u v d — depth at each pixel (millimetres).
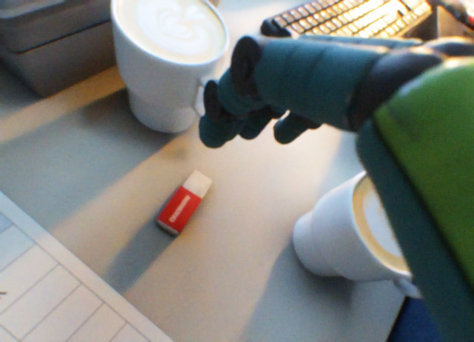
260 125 128
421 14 501
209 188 249
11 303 171
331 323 243
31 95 223
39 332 171
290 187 281
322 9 392
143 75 183
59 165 211
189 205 223
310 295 245
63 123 224
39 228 191
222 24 201
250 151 280
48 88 217
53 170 208
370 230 181
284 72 54
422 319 267
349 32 389
